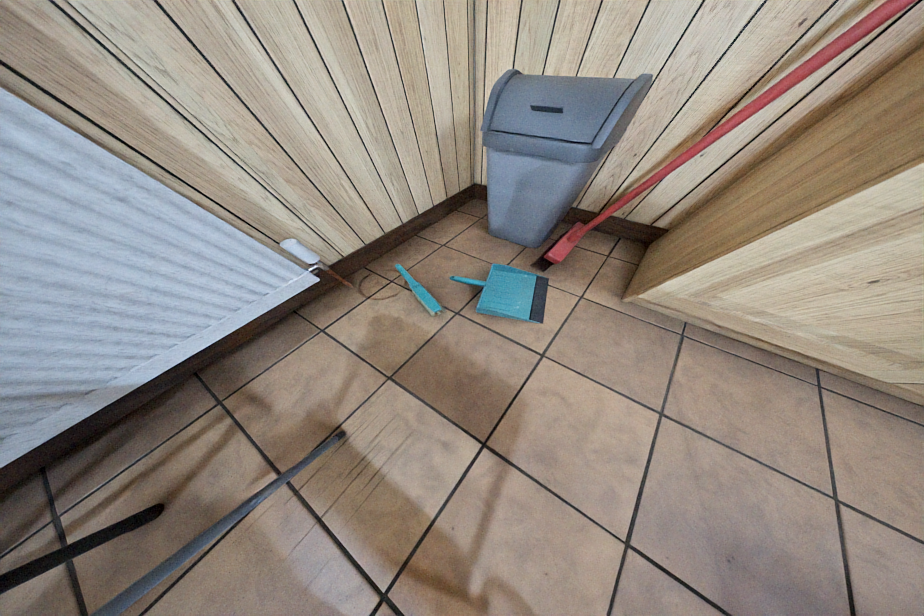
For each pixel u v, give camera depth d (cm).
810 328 38.8
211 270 35.3
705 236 44.9
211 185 34.6
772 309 39.1
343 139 44.8
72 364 30.1
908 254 24.9
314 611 29.5
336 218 54.5
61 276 24.8
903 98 26.3
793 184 32.6
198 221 30.5
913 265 25.4
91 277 26.5
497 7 46.3
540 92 39.9
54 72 21.6
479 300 57.3
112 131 25.8
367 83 41.9
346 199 53.4
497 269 69.0
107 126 25.4
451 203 88.4
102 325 30.0
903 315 30.1
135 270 28.9
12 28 19.4
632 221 71.9
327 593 30.5
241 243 36.1
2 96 17.6
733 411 43.4
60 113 23.0
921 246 23.9
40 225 22.0
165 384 47.8
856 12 30.1
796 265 31.5
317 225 51.9
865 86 34.1
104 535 30.5
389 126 50.3
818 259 29.6
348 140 45.6
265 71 31.6
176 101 27.8
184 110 28.6
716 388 46.2
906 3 18.9
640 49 41.8
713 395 45.3
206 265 34.3
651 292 50.4
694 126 46.9
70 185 21.9
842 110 35.1
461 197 91.2
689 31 37.6
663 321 56.8
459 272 70.1
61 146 20.4
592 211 76.3
